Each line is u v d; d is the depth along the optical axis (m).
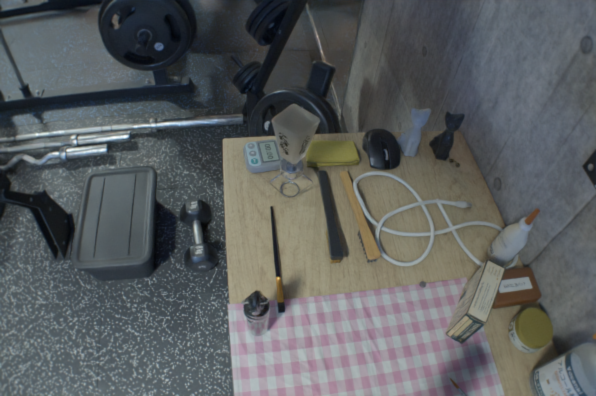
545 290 0.668
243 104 2.065
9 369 1.210
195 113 2.011
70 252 1.502
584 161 0.561
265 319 0.547
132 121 1.947
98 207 1.447
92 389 1.222
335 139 0.855
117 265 1.318
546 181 0.654
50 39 2.346
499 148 0.787
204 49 2.341
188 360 1.323
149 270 1.445
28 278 1.419
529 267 0.685
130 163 1.792
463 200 0.792
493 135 0.804
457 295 0.668
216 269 1.532
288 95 1.062
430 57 1.045
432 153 0.859
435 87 1.037
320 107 1.047
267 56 1.611
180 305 1.435
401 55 1.234
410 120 1.218
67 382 1.221
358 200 0.743
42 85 2.072
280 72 2.258
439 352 0.607
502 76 0.749
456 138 0.895
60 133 1.805
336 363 0.587
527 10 0.643
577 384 0.474
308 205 0.751
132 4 1.502
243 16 2.598
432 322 0.636
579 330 0.580
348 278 0.673
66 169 1.741
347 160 0.805
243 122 1.994
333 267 0.682
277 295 0.639
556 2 0.569
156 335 1.360
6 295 1.365
